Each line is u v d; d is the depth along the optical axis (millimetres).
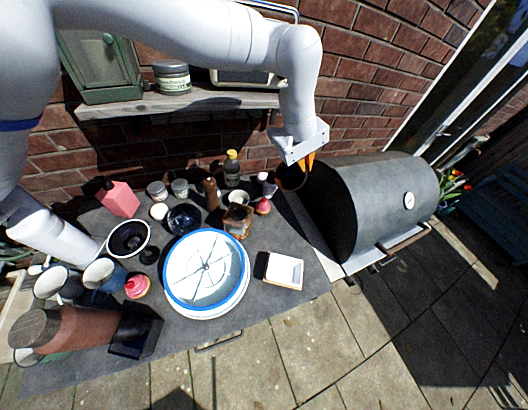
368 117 811
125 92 297
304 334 1091
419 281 1435
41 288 346
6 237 591
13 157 147
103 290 381
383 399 871
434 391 898
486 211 1841
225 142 656
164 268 426
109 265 441
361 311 1224
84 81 255
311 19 422
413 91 769
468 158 2149
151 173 646
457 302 1321
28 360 263
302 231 641
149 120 494
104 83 271
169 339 374
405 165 613
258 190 755
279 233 624
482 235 1954
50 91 108
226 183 706
